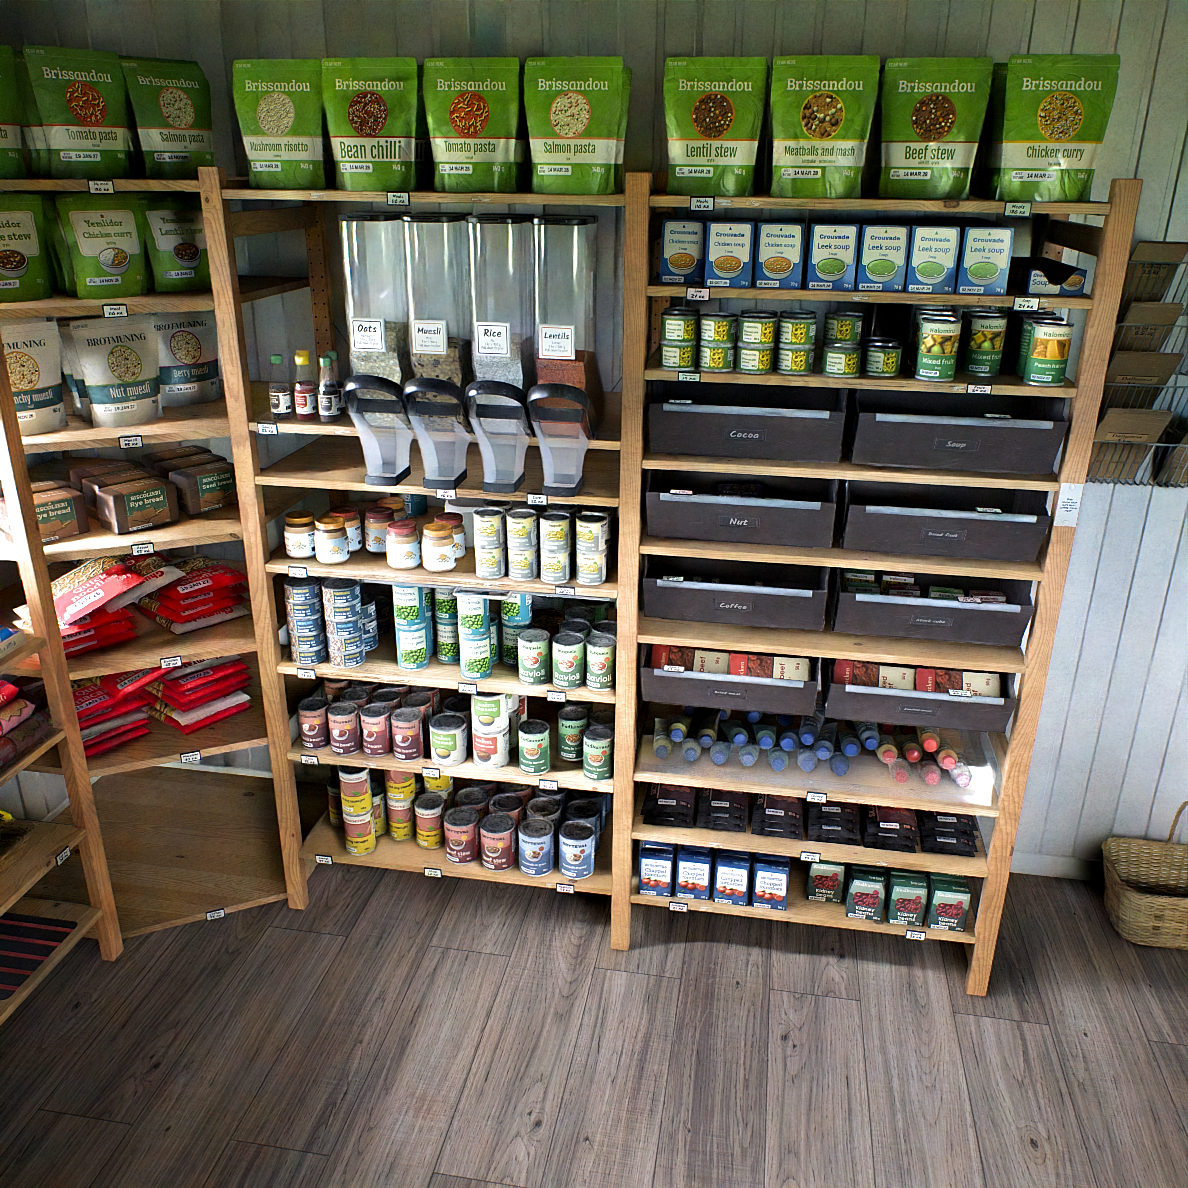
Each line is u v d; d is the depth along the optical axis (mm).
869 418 1983
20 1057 2277
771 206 1913
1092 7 2144
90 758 2449
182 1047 2308
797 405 2312
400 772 2641
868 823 2457
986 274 1907
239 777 3227
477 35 2358
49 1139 2088
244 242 2627
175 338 2424
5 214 2073
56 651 2256
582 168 1956
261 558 2365
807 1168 2045
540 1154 2068
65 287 2257
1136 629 2606
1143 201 2257
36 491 2316
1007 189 1866
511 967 2548
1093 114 1803
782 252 1957
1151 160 2226
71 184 1988
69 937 2396
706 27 2275
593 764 2437
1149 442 2336
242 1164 2040
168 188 2055
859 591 2265
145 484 2357
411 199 2017
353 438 2618
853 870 2474
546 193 1995
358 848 2649
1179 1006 2452
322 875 2868
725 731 2501
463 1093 2201
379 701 2576
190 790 3158
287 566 2364
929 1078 2251
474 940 2635
